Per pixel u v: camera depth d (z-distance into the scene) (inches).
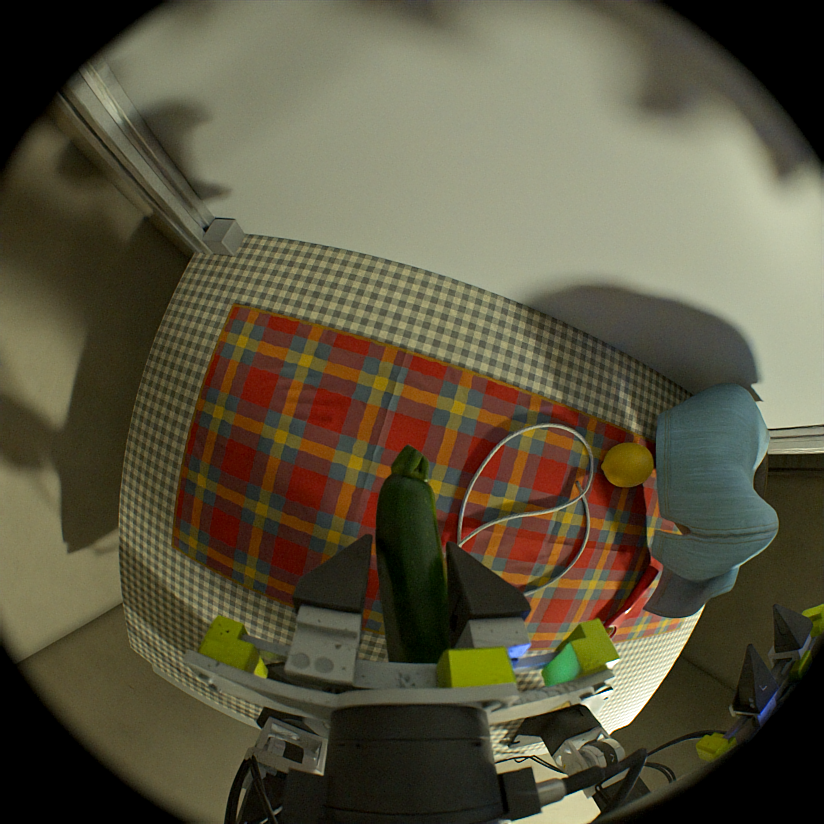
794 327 3.91
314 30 2.30
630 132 3.18
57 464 11.46
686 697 15.77
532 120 4.10
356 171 7.28
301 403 11.49
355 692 2.29
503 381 12.17
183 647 9.55
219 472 10.93
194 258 11.79
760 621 15.02
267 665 9.88
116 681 8.16
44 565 8.03
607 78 2.21
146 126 3.95
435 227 9.32
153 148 4.97
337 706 2.18
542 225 7.48
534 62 2.58
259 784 2.62
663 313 8.50
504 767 12.92
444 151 5.87
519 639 3.18
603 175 4.73
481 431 11.87
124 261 14.62
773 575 17.42
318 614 3.31
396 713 1.97
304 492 11.15
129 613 9.32
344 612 3.45
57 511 11.02
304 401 11.50
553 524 11.69
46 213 4.96
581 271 8.77
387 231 10.26
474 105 4.19
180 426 10.99
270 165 7.19
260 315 11.71
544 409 12.15
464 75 3.41
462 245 9.92
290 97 4.36
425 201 8.11
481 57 2.84
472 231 8.96
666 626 11.48
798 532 15.36
